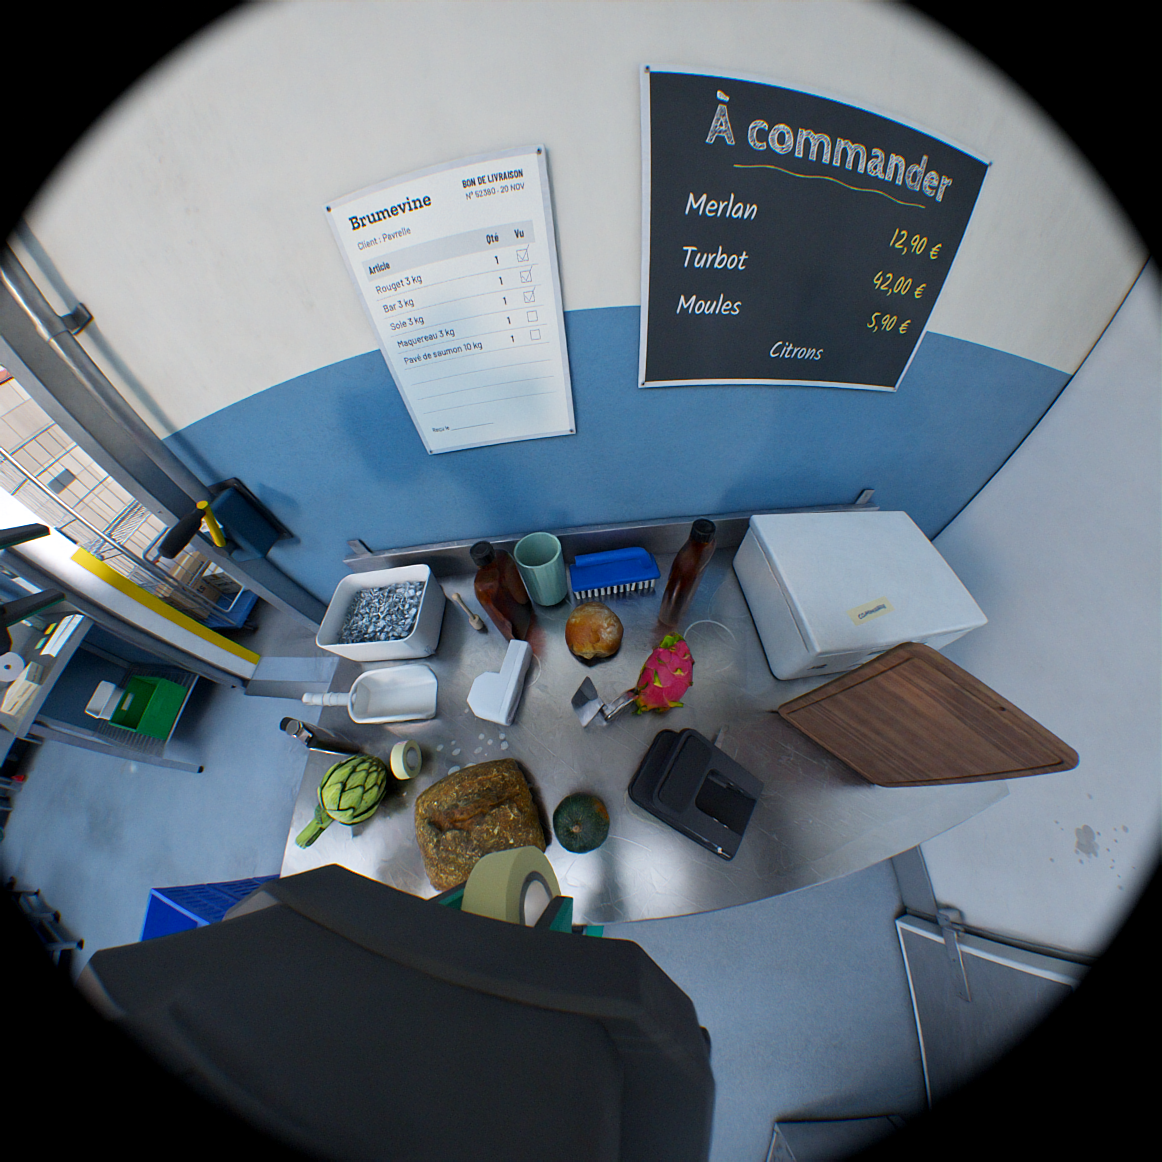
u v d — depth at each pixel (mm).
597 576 550
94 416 231
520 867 96
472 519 541
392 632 502
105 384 205
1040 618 386
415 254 229
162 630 947
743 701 424
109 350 199
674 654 391
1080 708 283
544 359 330
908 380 338
